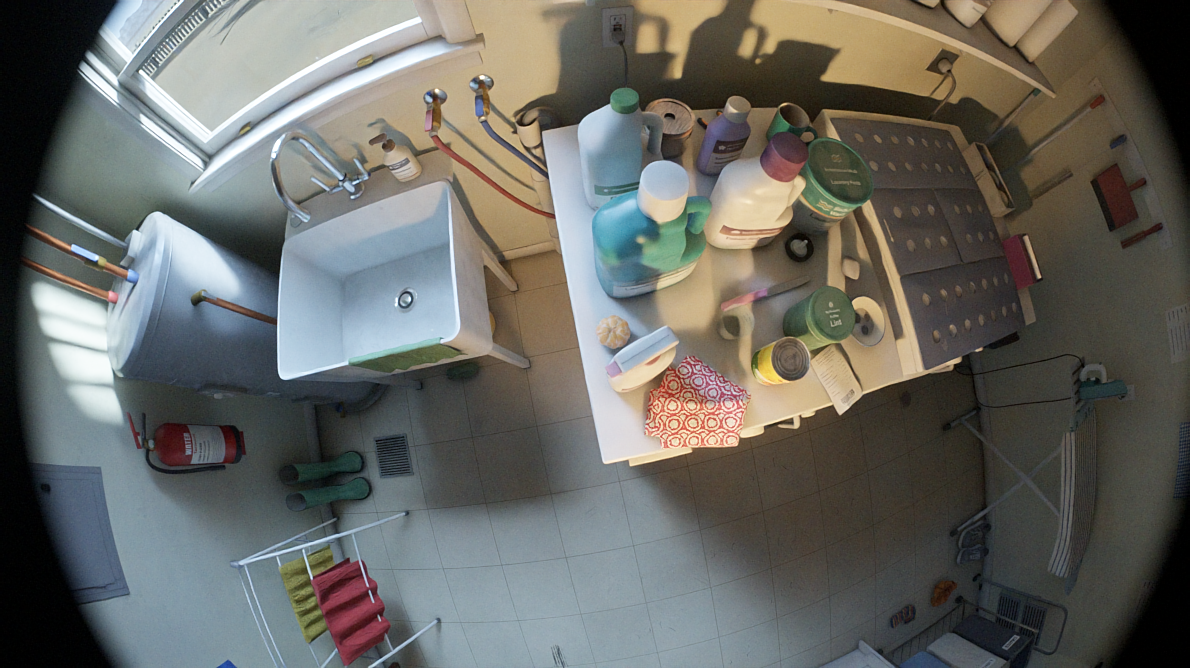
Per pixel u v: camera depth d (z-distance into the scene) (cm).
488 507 158.3
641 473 161.8
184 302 56.1
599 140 55.8
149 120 32.8
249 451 111.8
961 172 81.4
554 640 146.3
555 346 171.6
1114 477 58.4
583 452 163.4
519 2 56.7
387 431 163.7
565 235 75.4
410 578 150.4
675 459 163.0
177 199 59.5
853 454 162.6
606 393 69.9
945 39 38.5
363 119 73.7
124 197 41.8
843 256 75.3
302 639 97.4
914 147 82.0
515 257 178.0
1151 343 41.4
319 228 89.9
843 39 71.8
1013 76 67.0
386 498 157.7
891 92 92.2
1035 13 25.7
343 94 60.2
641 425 68.9
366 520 155.2
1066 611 60.3
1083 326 85.0
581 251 74.7
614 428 68.8
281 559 108.9
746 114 59.3
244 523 95.9
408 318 115.2
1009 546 127.1
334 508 155.5
